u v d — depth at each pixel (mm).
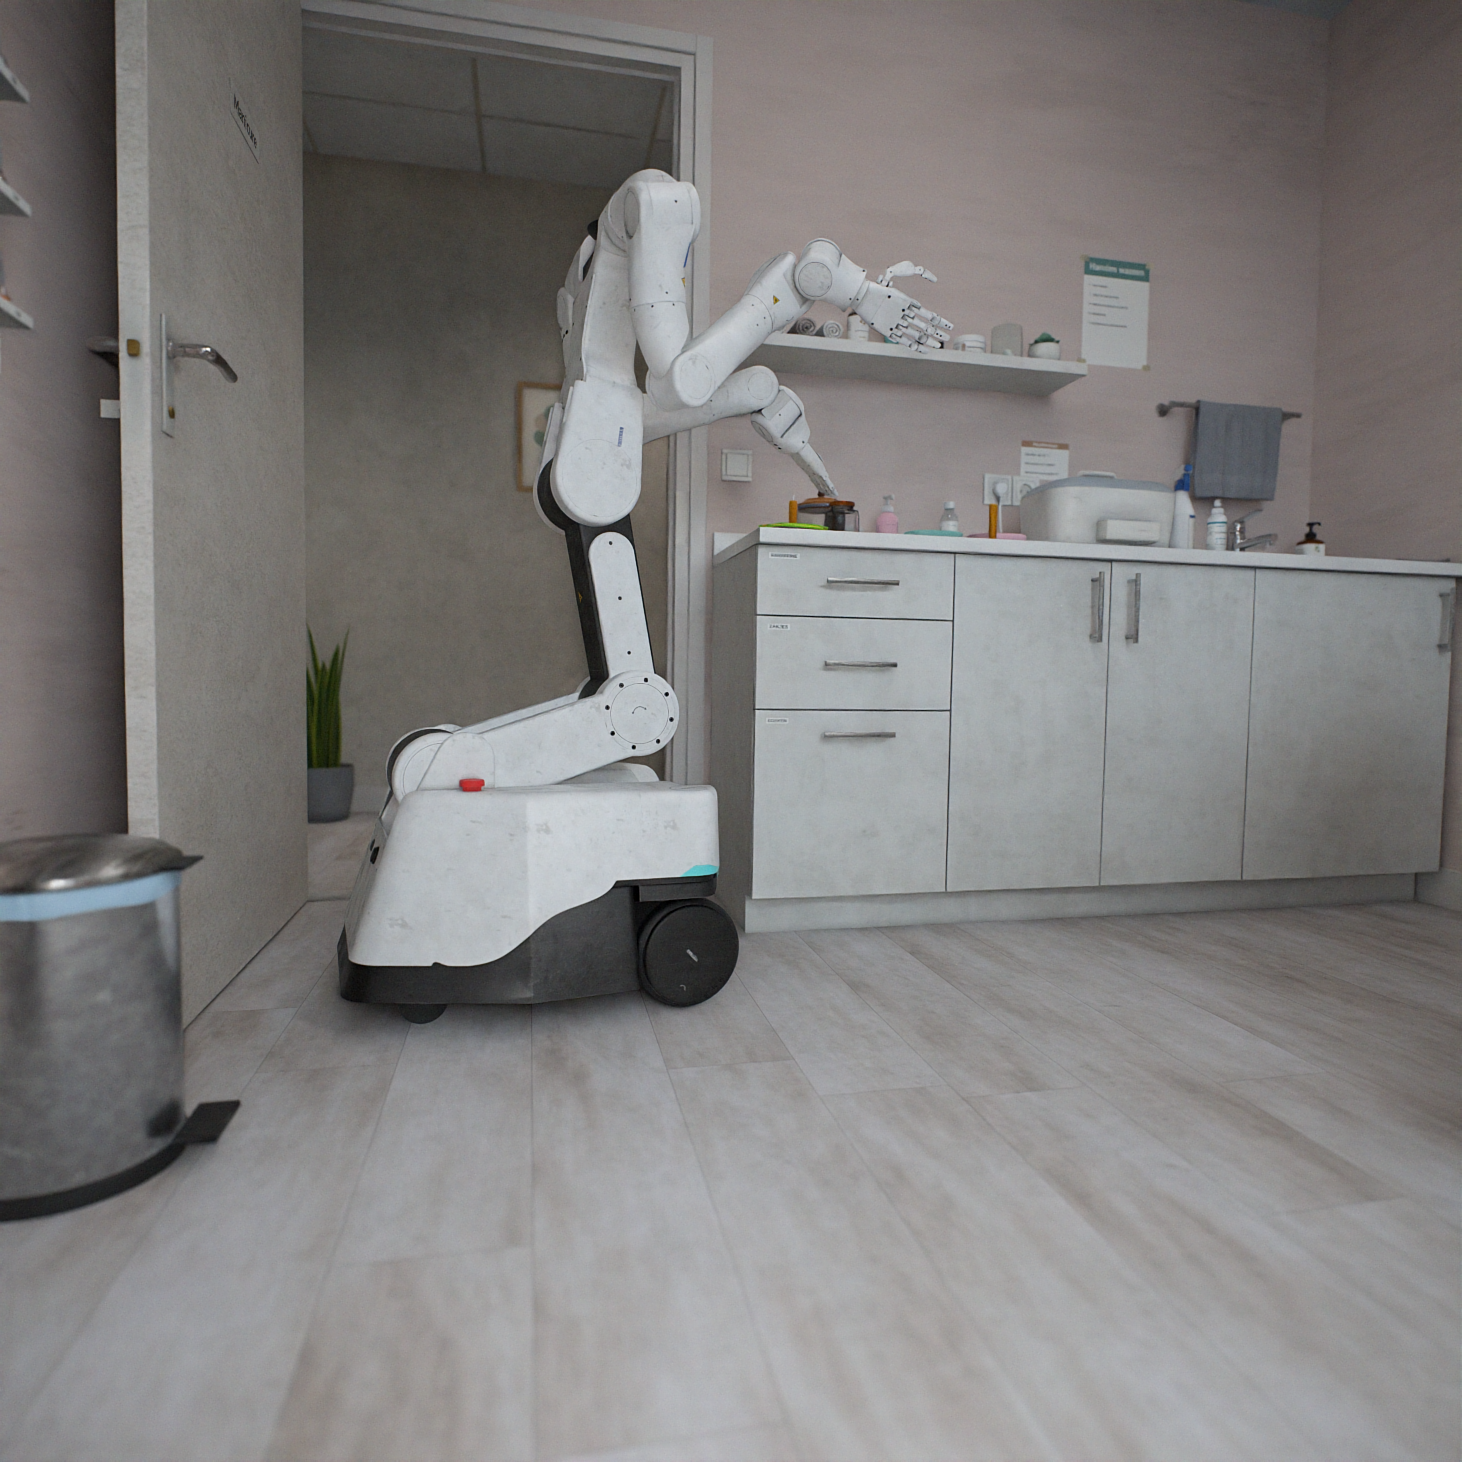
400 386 3711
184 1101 1134
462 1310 844
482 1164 1095
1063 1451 699
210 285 1568
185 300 1455
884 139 2505
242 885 1759
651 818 1549
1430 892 2454
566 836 1509
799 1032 1515
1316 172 2800
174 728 1420
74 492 1435
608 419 1647
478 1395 745
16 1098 960
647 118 3349
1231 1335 825
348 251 3641
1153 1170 1104
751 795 2029
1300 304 2813
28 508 1302
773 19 2422
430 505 3761
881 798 2073
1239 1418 732
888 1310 853
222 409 1634
